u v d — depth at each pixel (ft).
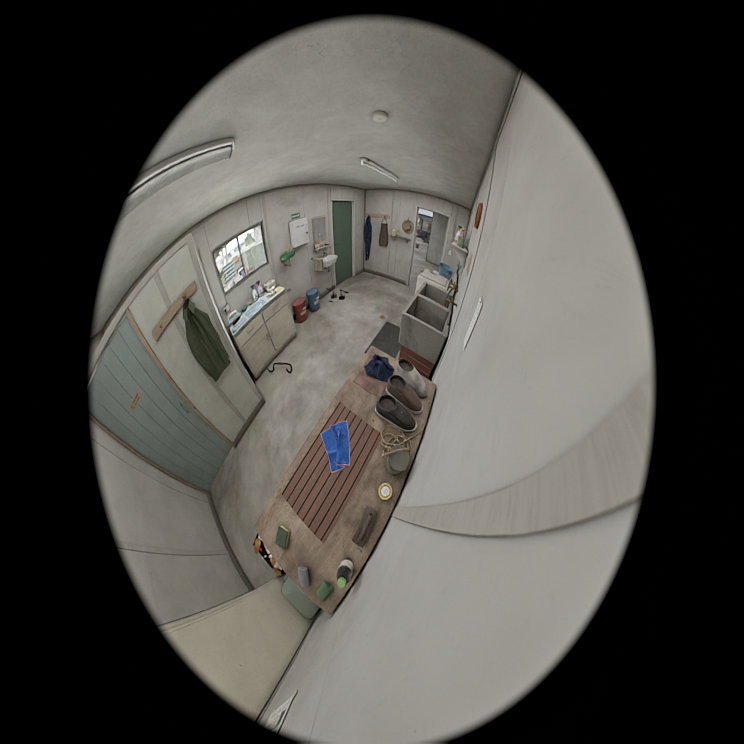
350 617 0.625
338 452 2.467
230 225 2.548
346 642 0.318
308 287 9.464
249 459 4.482
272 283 6.155
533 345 0.333
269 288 6.108
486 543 0.253
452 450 1.021
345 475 2.317
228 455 4.266
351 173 4.415
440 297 6.770
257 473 4.279
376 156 2.591
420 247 29.230
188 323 1.465
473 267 2.296
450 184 3.416
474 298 1.763
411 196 7.450
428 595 0.312
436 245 17.953
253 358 5.845
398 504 2.009
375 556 1.440
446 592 0.251
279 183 3.076
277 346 7.183
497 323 0.788
